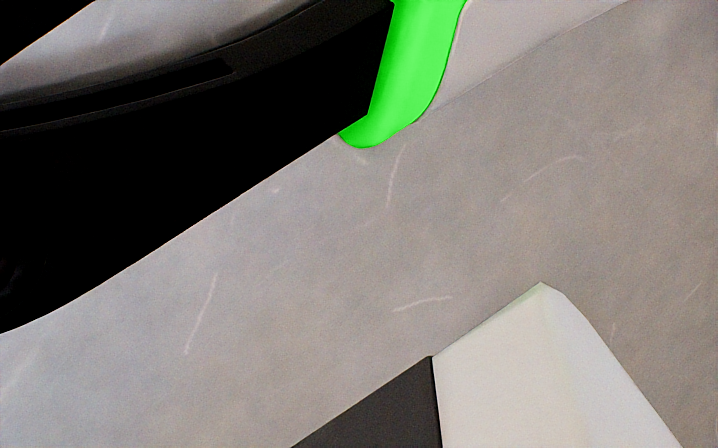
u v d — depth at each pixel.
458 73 0.172
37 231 0.151
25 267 0.153
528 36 0.176
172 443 0.194
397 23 0.165
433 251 0.208
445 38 0.168
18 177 0.147
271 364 0.198
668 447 0.060
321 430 0.058
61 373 0.176
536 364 0.052
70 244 0.156
